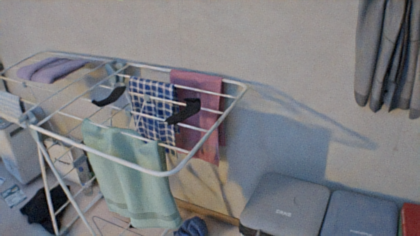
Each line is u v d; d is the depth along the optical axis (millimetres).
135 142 1018
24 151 1988
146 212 1151
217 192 1747
